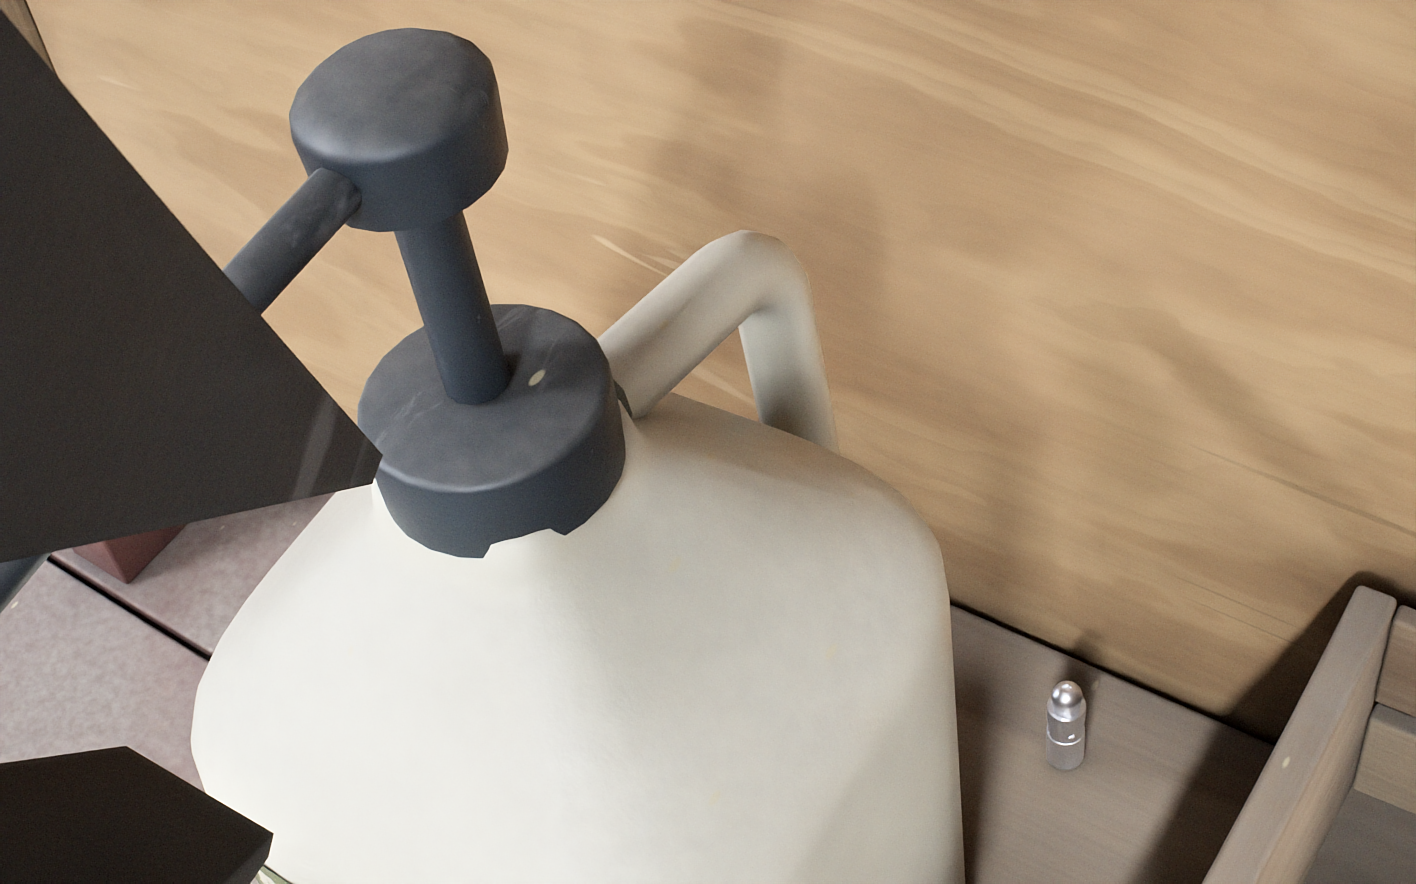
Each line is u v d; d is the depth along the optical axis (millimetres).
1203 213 459
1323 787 492
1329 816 532
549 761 369
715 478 398
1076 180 477
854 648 401
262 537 852
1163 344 499
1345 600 525
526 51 572
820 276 565
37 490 57
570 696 369
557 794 368
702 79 534
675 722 375
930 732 439
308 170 316
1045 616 618
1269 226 449
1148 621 587
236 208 752
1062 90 458
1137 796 577
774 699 388
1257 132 431
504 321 380
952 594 642
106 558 831
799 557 401
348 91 311
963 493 598
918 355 564
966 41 466
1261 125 429
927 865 472
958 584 635
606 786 368
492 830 372
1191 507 538
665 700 375
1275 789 459
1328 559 518
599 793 368
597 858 367
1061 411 543
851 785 400
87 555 846
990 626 627
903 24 474
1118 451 540
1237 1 409
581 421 360
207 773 411
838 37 491
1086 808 576
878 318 563
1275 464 505
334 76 314
